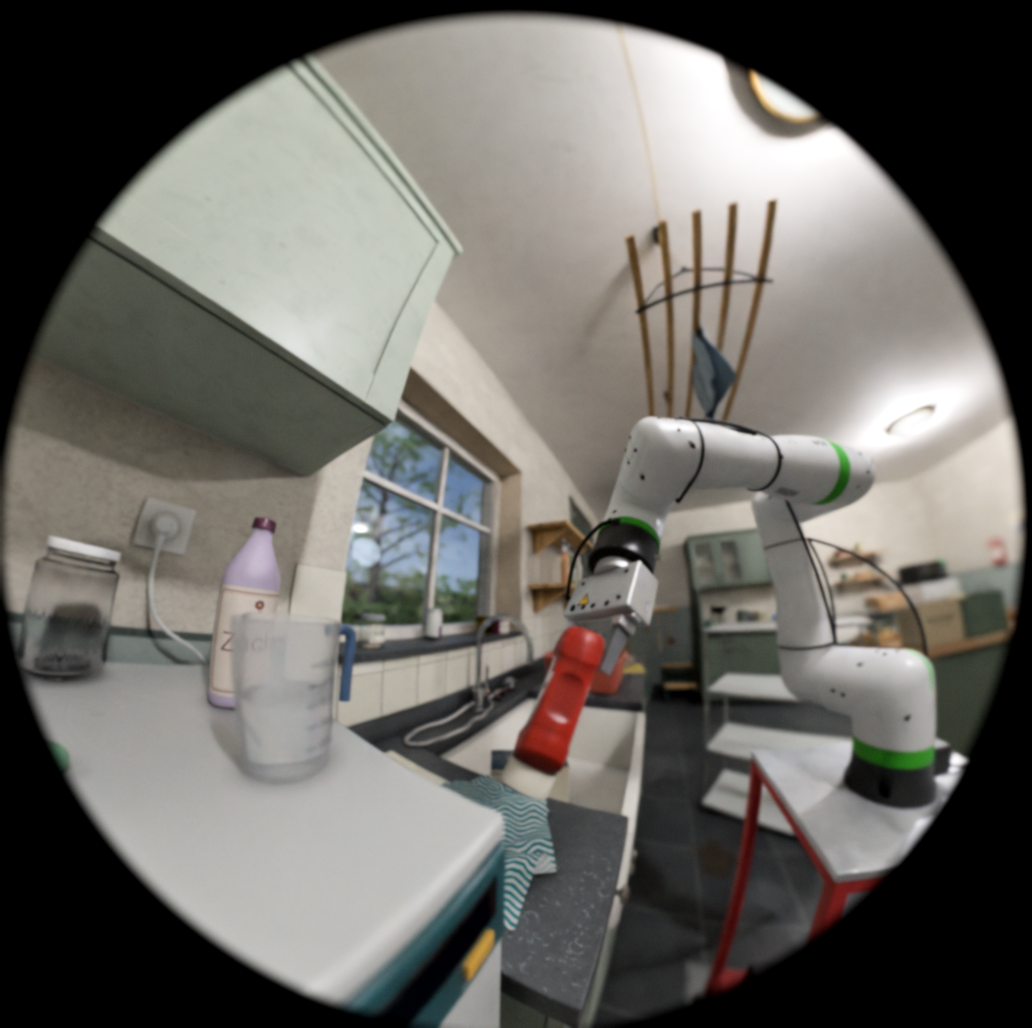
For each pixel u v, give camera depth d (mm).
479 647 901
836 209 357
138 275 93
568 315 1077
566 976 89
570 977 88
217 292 148
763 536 503
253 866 55
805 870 404
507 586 1484
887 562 1926
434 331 998
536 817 329
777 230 520
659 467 325
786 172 337
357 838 93
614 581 319
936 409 884
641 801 1145
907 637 717
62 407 130
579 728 912
